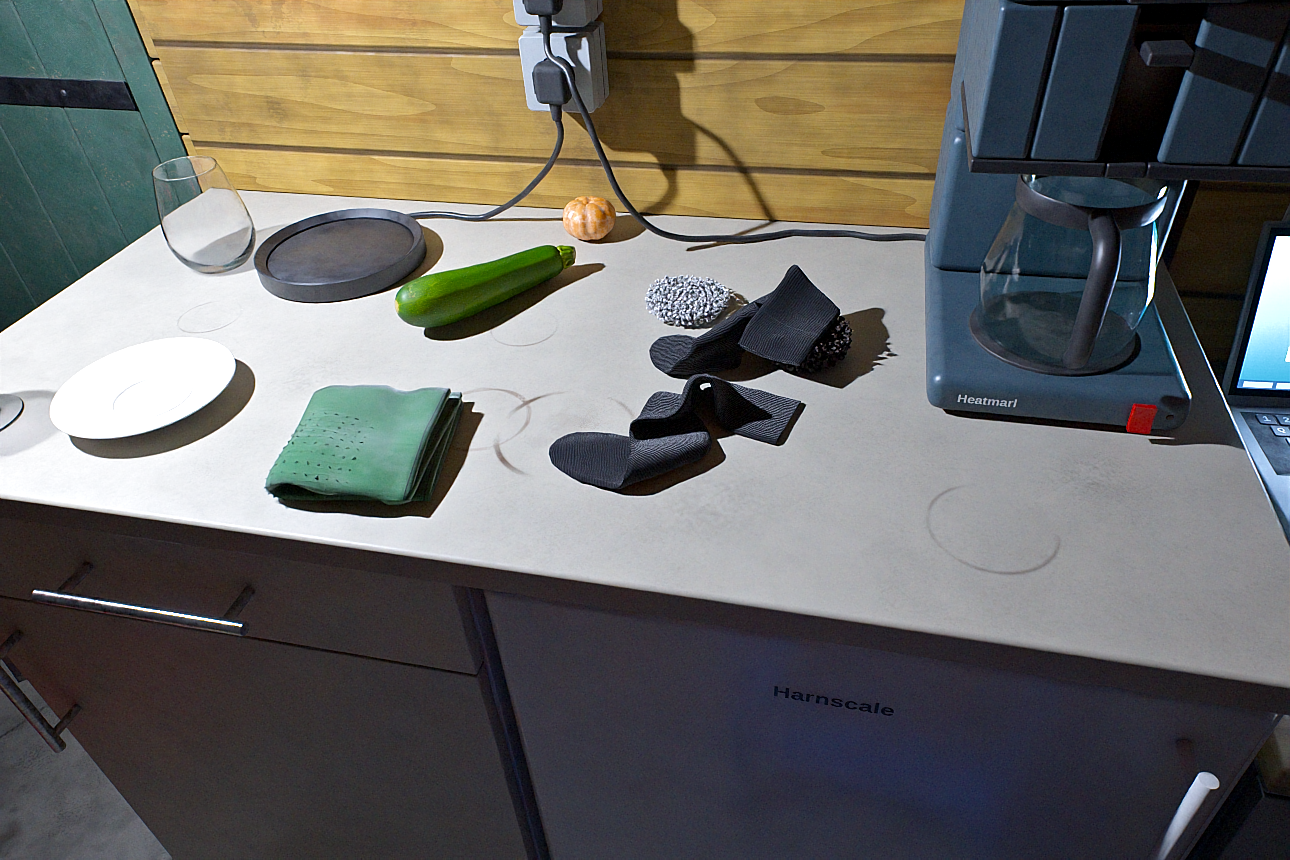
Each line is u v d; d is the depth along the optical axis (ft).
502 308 2.924
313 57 3.336
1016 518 2.058
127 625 2.755
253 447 2.412
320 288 2.971
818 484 2.182
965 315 2.505
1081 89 1.805
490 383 2.591
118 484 2.320
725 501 2.151
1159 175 1.873
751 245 3.180
